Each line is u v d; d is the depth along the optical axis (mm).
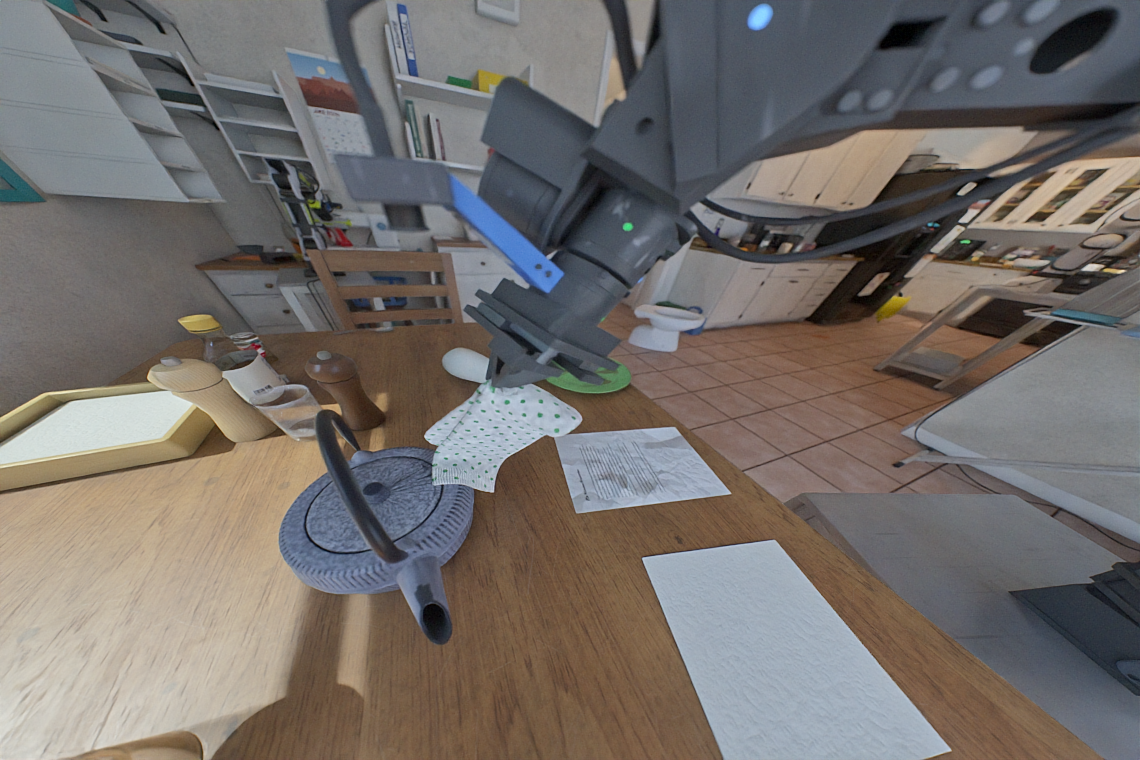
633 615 246
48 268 761
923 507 442
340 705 191
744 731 192
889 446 1457
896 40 100
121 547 265
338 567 201
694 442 448
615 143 113
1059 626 307
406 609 239
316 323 1444
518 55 1444
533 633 231
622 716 196
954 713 207
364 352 640
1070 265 1588
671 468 397
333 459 163
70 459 308
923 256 2881
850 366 2332
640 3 1458
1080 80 90
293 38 1195
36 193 757
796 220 149
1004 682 224
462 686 203
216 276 1317
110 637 213
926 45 87
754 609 255
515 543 293
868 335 3120
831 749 188
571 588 261
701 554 294
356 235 1749
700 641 233
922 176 2415
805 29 83
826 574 287
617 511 333
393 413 461
